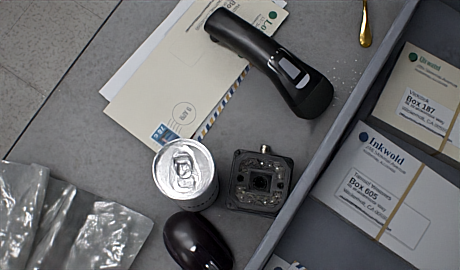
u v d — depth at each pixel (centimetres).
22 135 61.8
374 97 62.6
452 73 60.4
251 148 61.6
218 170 61.1
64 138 61.7
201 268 55.6
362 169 58.5
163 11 65.1
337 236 59.2
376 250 58.9
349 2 65.6
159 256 59.0
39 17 161.3
